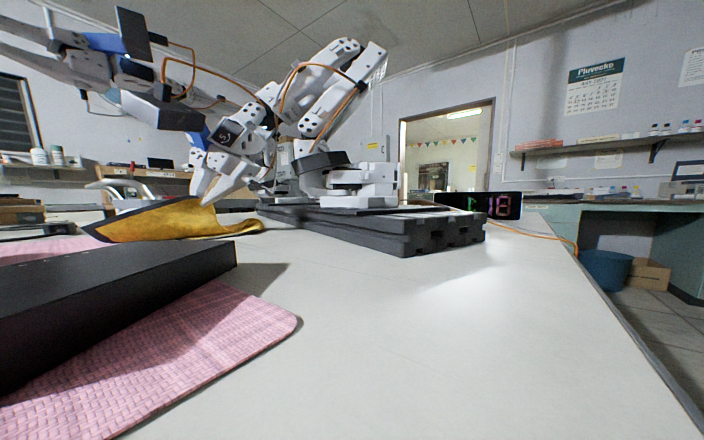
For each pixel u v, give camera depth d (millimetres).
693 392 711
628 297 1380
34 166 1545
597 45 1722
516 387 56
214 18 1808
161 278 92
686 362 839
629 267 1419
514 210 427
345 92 239
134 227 231
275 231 323
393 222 176
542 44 1897
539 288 116
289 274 140
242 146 263
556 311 93
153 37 272
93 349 69
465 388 56
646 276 1497
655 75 1588
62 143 1748
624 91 1678
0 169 1552
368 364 64
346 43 236
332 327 83
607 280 1441
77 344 65
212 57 2307
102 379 57
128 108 192
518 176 2120
